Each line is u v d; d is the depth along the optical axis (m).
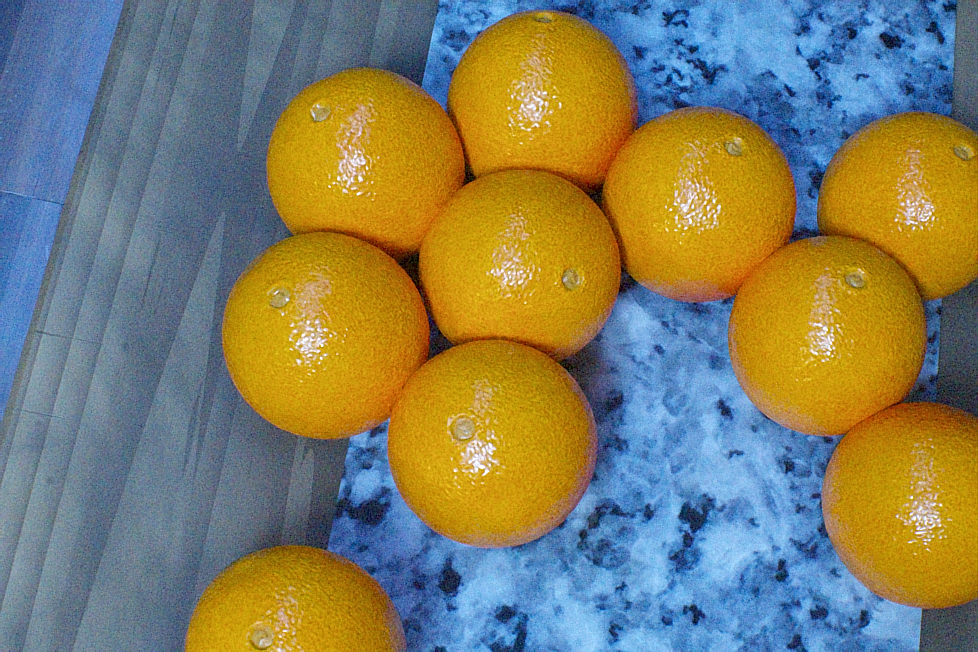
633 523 0.843
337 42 0.941
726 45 0.963
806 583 0.840
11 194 1.840
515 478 0.767
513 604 0.820
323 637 0.720
